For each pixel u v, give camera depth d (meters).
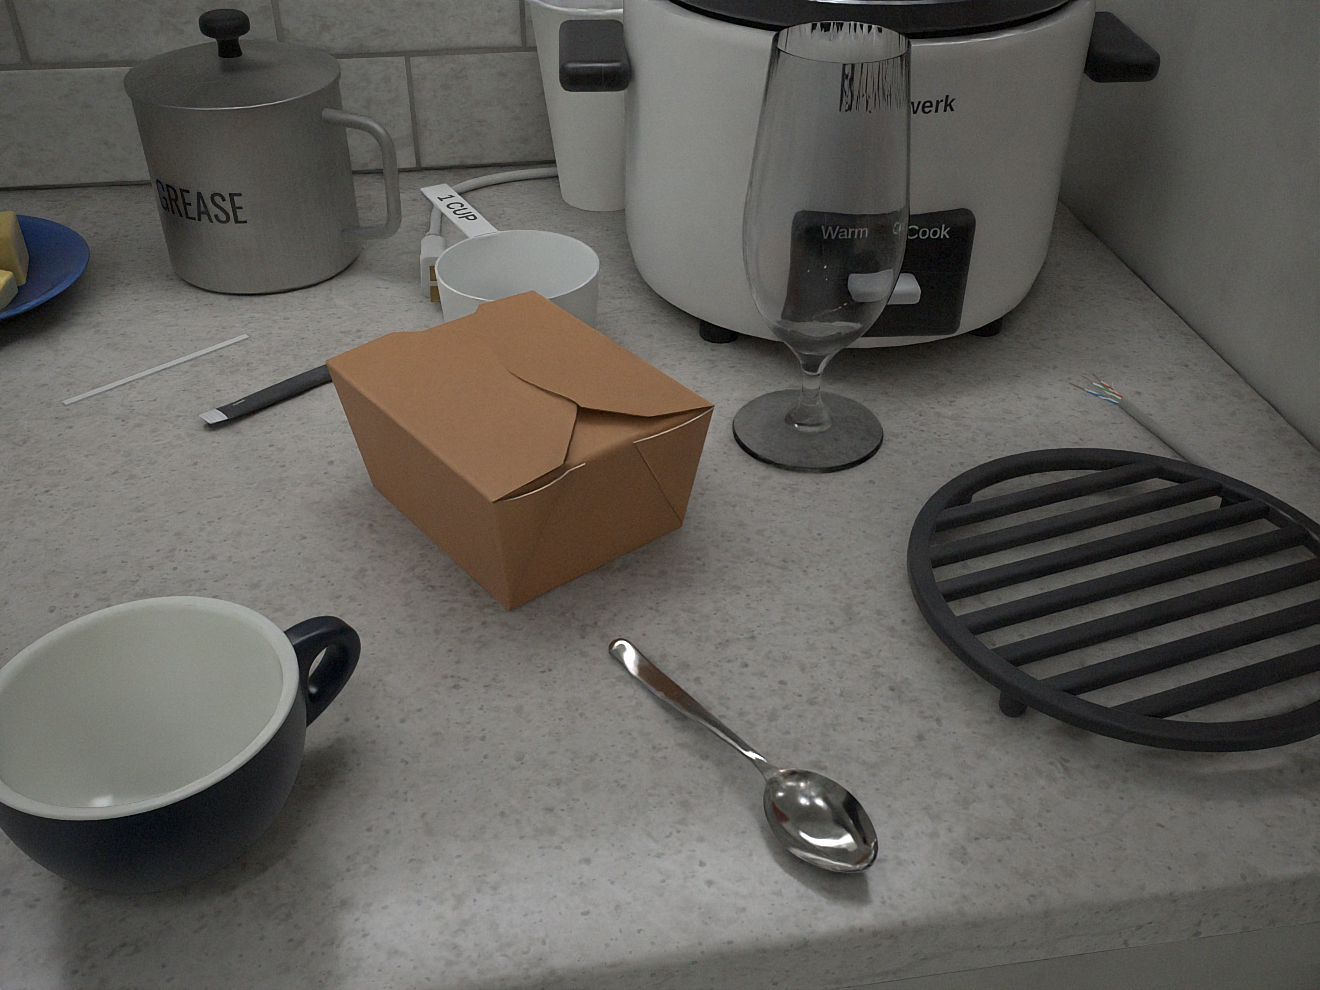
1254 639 0.495
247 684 0.447
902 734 0.473
